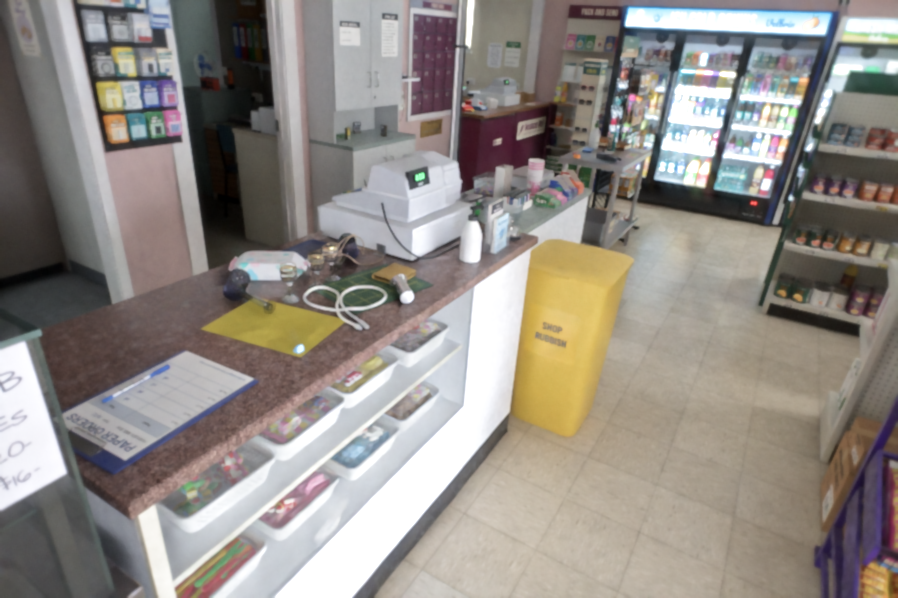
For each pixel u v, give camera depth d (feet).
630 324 12.131
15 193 11.563
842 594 5.472
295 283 5.501
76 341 4.319
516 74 24.306
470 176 19.822
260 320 4.778
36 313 11.077
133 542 3.252
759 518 7.325
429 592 6.079
